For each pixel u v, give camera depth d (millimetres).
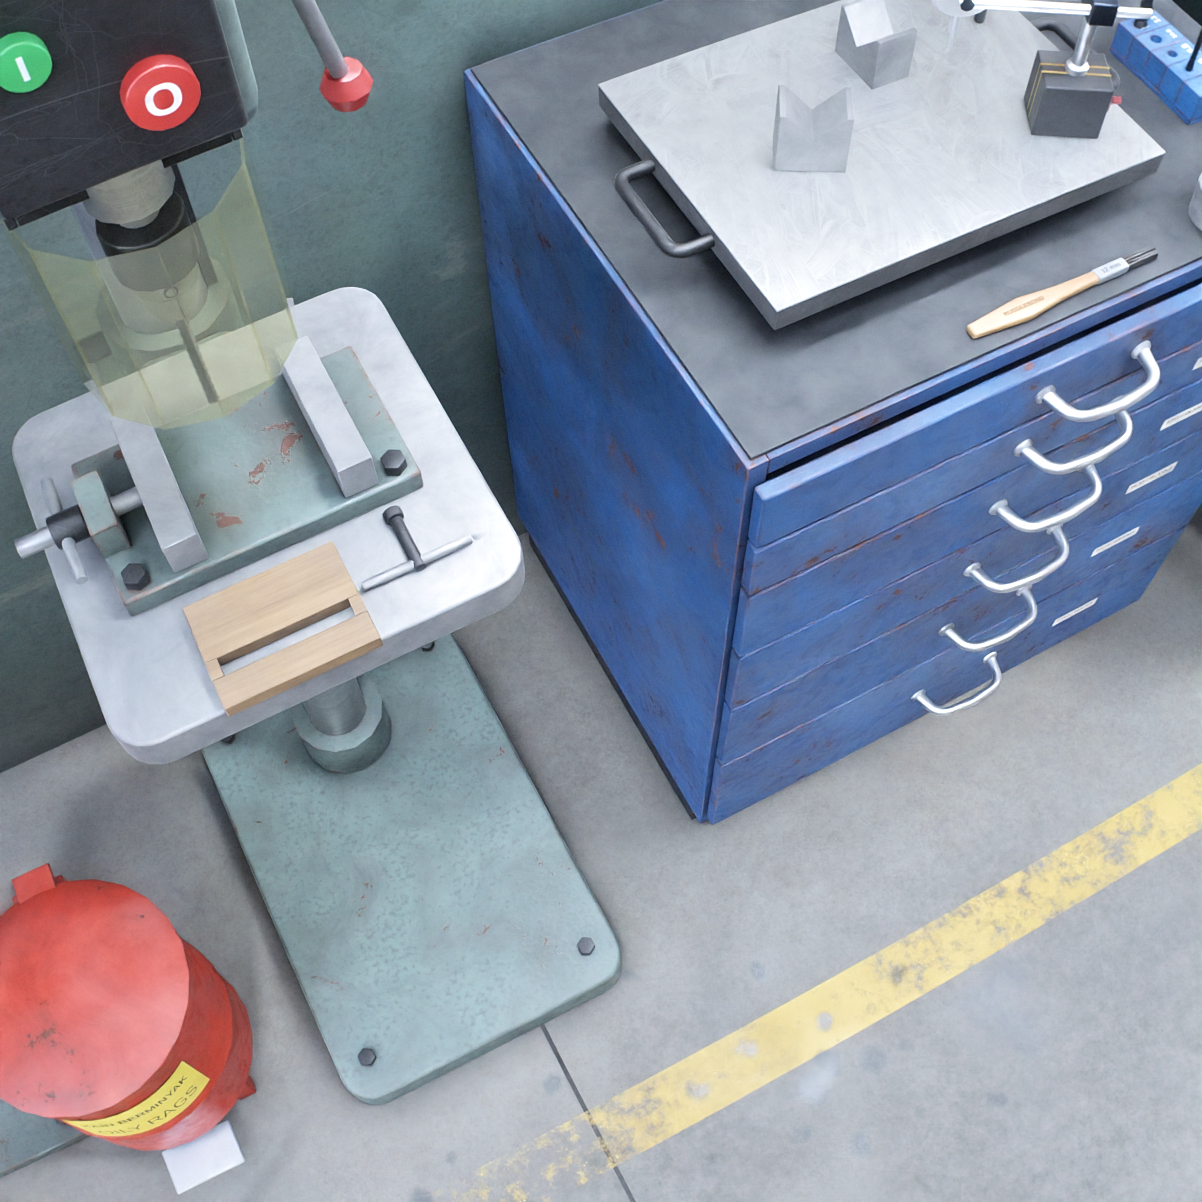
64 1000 1360
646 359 1176
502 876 1761
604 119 1257
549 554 1909
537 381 1555
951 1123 1652
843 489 1136
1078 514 1329
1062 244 1175
